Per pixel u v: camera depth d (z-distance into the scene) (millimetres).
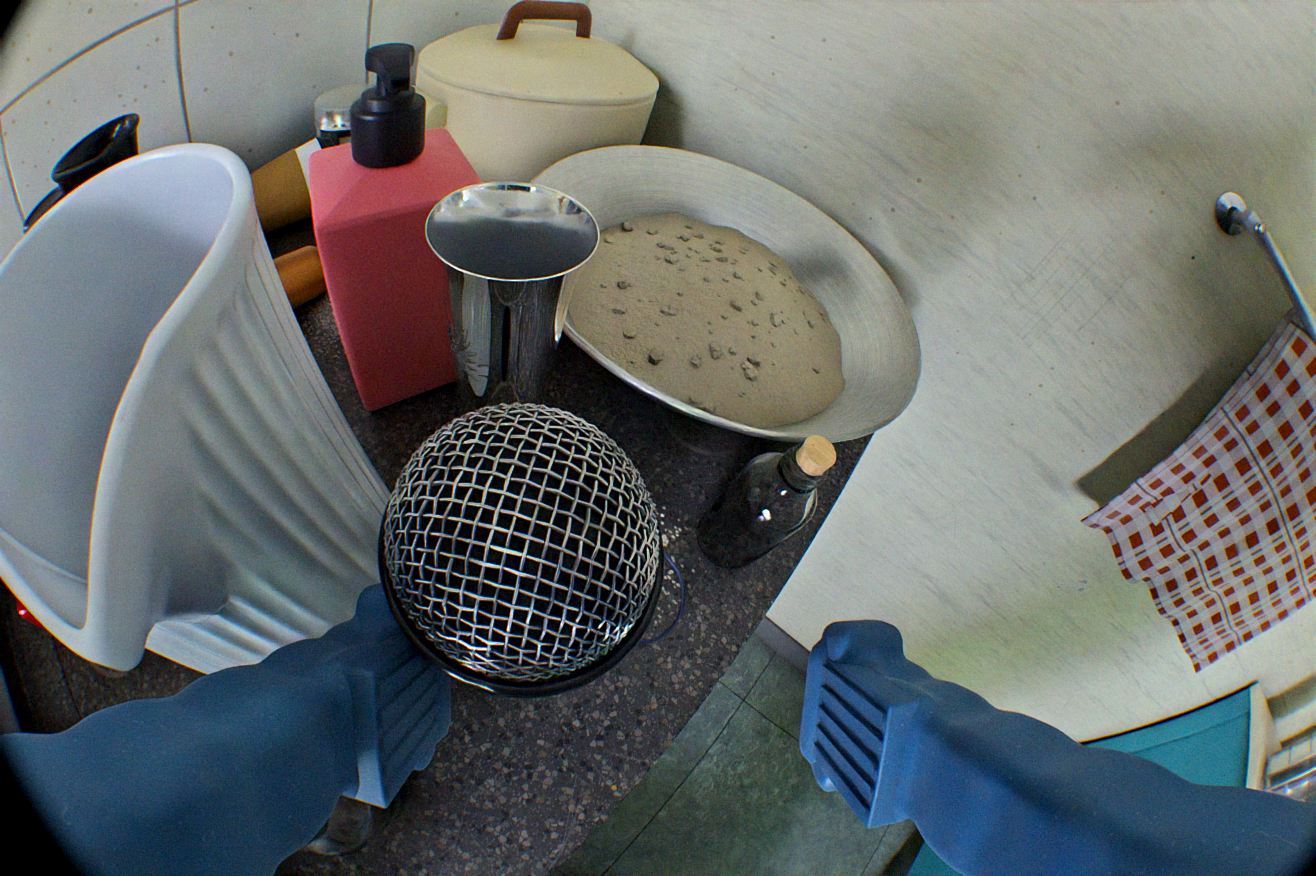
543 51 324
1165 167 231
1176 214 242
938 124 353
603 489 66
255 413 60
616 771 166
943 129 353
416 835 115
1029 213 342
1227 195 193
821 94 403
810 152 445
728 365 315
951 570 601
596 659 68
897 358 345
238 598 59
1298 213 136
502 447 62
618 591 63
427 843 115
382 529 69
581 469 66
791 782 822
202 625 51
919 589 658
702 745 834
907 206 415
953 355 462
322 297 256
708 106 481
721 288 347
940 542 591
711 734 855
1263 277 193
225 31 172
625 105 362
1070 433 407
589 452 68
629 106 366
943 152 365
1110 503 339
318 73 287
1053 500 452
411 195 158
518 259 168
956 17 284
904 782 54
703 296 338
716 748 837
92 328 52
